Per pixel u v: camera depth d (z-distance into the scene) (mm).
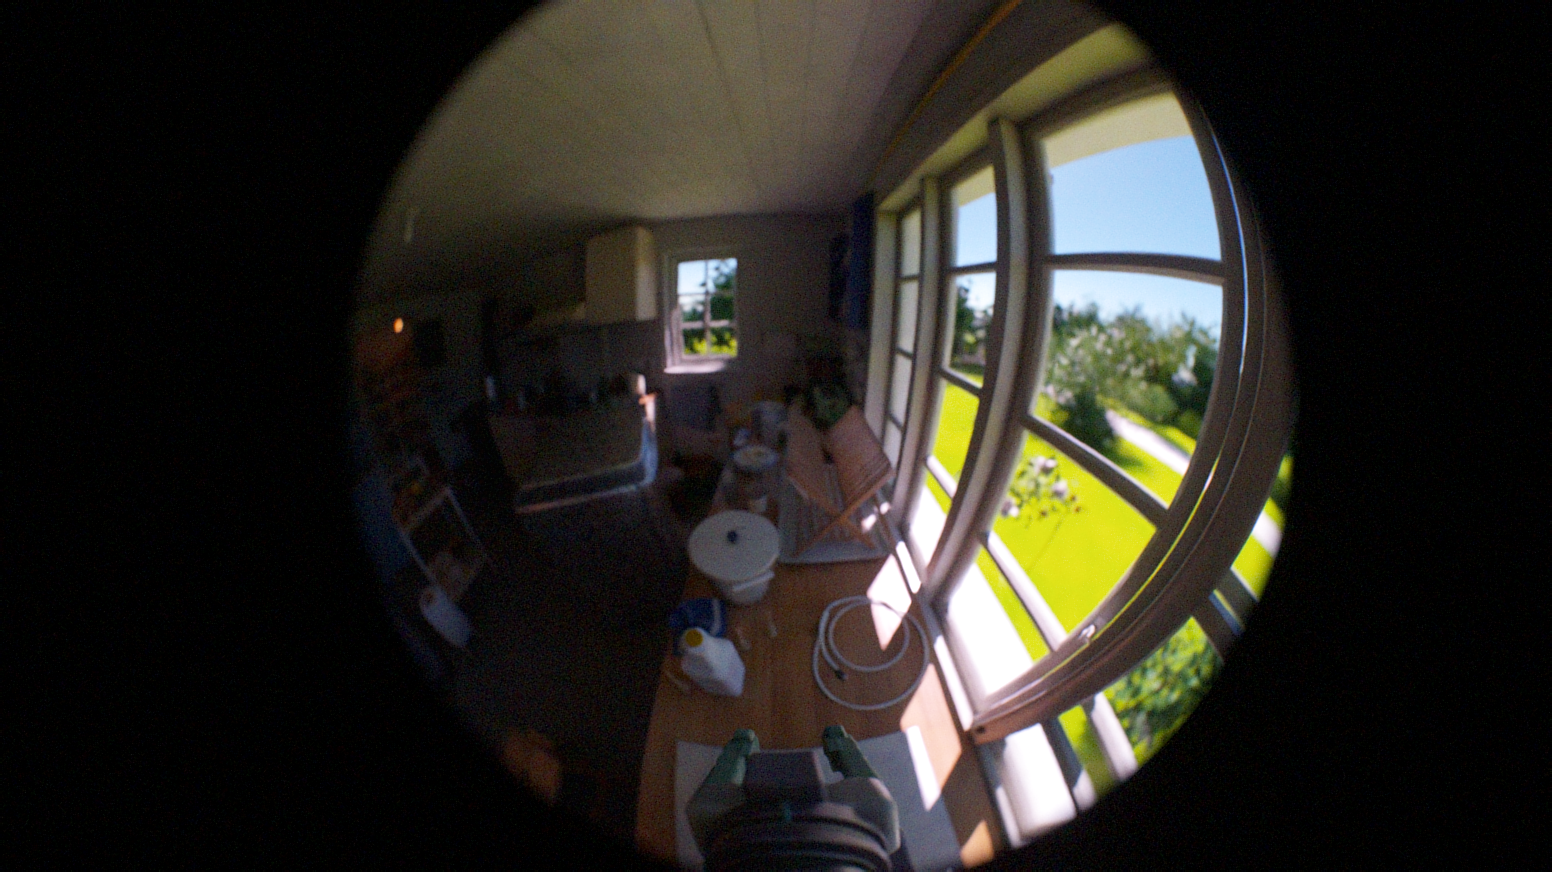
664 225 1702
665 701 278
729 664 315
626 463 855
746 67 366
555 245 1421
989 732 180
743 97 502
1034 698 151
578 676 549
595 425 1113
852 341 1693
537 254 1439
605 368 1956
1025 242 341
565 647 658
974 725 240
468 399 1498
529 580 906
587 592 786
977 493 503
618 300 1576
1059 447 319
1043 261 323
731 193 1319
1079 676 110
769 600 575
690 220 1718
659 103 435
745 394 2221
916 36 226
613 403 1623
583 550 763
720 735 239
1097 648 121
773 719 291
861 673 396
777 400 1915
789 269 1928
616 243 1434
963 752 178
